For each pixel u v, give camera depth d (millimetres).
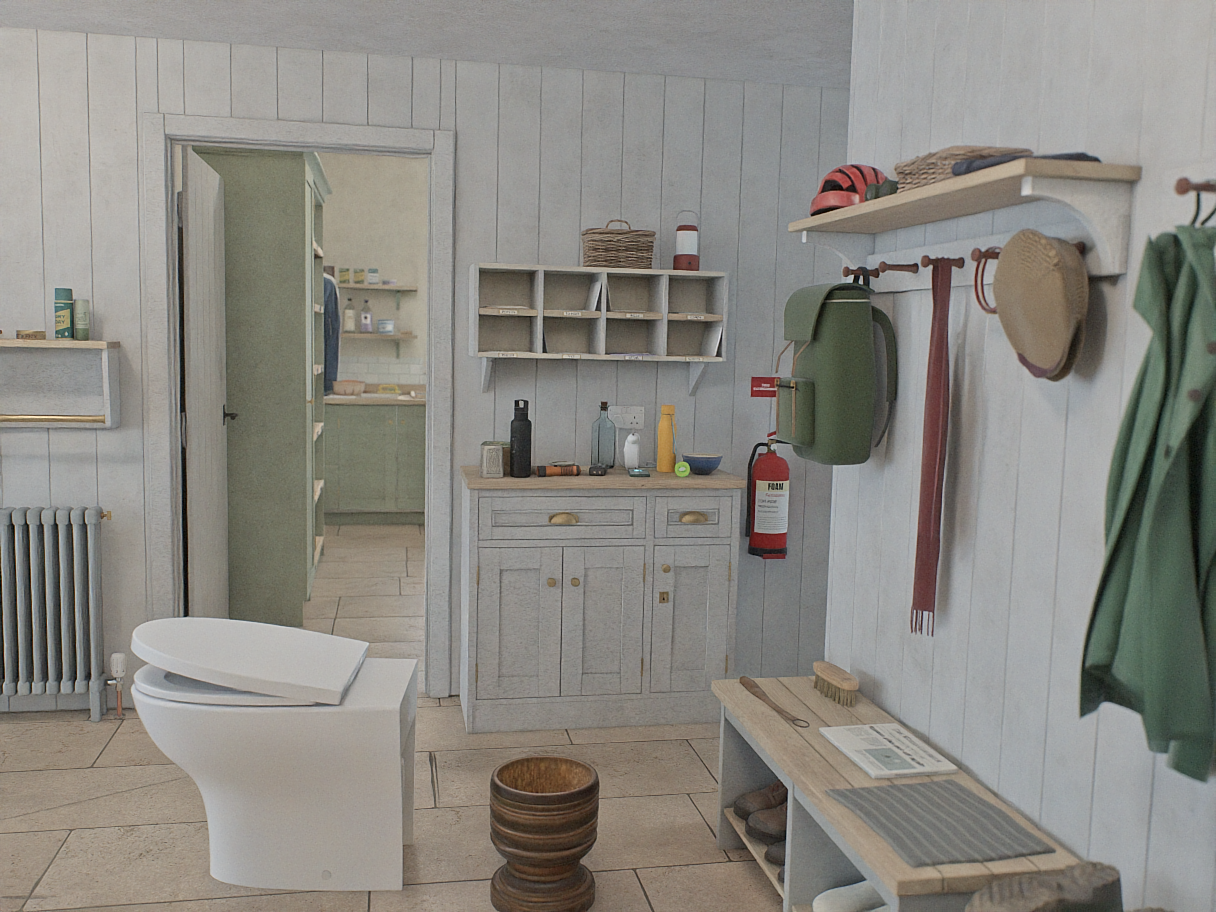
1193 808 1775
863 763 2446
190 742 2678
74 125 3832
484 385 4152
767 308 4385
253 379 5092
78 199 3859
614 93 4179
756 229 4342
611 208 4223
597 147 4188
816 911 2450
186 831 3094
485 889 2813
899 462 2804
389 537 7595
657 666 4013
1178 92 1815
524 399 4236
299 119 3972
